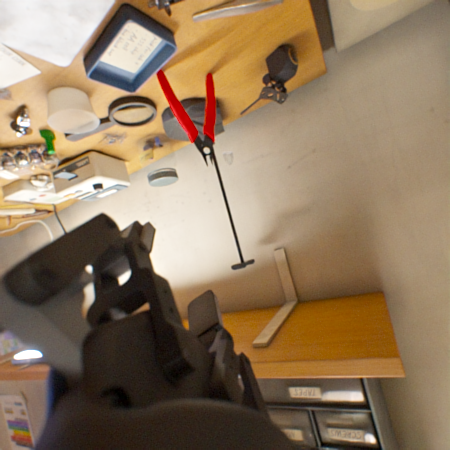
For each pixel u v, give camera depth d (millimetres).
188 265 629
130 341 79
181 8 258
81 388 64
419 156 414
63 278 69
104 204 737
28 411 1031
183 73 349
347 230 469
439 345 425
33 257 64
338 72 452
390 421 422
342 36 391
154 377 78
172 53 288
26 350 758
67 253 76
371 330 315
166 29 273
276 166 514
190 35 292
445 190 403
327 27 453
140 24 244
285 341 350
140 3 242
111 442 50
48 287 63
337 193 471
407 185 424
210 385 100
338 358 273
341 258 478
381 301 402
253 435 57
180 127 442
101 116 393
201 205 598
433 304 423
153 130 475
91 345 70
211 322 165
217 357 122
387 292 450
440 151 402
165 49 293
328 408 331
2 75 277
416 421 449
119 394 66
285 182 509
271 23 306
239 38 315
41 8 200
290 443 65
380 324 325
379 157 437
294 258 515
